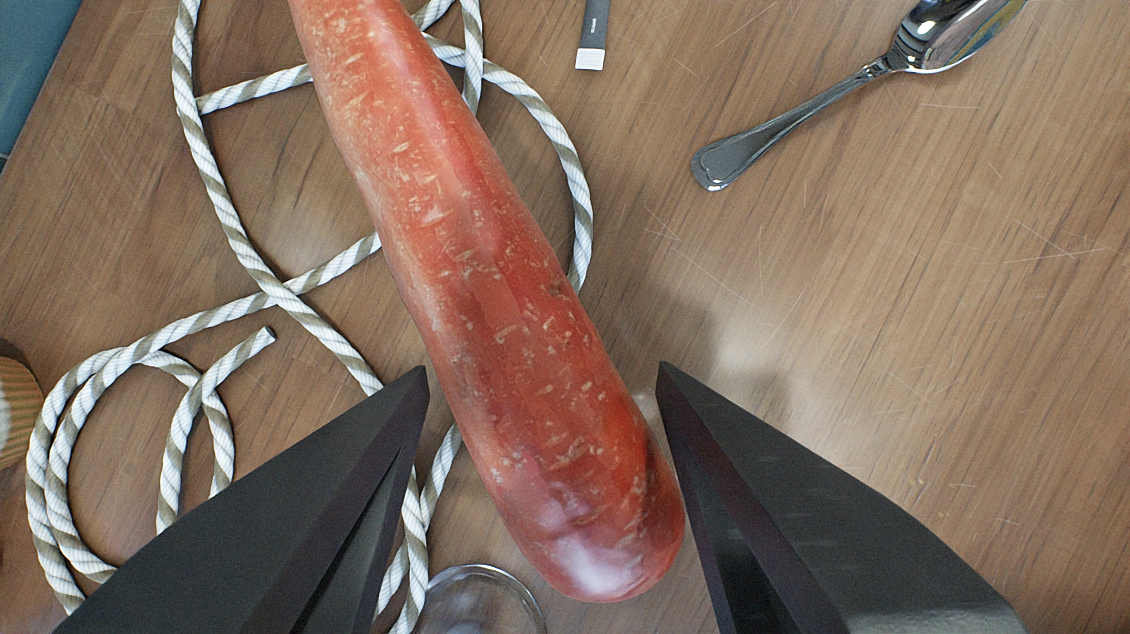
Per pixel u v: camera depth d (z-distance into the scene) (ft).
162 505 0.928
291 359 0.956
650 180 0.898
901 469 0.832
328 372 0.947
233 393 0.965
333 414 0.942
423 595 0.868
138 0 1.025
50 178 1.028
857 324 0.850
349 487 0.314
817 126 0.872
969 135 0.845
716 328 0.874
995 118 0.842
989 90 0.845
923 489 0.828
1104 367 0.808
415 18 0.932
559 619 0.880
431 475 0.893
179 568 0.248
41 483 0.981
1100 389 0.807
